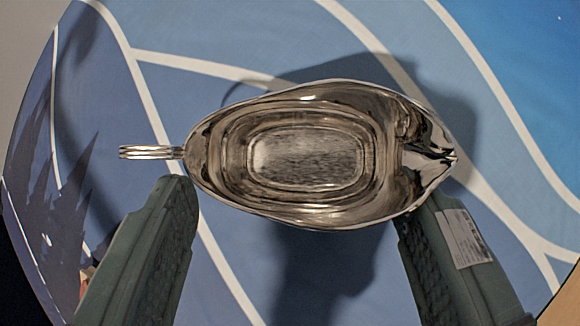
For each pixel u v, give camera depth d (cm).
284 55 16.8
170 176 9.0
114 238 6.4
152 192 8.3
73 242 22.2
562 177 12.2
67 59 22.7
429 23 14.6
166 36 18.9
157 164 19.0
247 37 17.4
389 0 15.2
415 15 14.8
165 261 7.4
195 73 18.2
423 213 6.8
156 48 19.2
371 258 15.7
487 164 14.0
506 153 13.6
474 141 14.2
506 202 13.6
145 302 5.8
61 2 22.2
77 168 21.6
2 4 13.8
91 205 21.1
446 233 5.9
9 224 28.3
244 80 17.4
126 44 20.1
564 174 12.2
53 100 23.2
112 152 20.2
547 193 12.6
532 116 12.9
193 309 18.5
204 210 18.1
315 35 16.3
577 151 11.7
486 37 13.6
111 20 20.8
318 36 16.3
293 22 16.6
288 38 16.7
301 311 16.7
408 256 7.9
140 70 19.5
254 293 17.4
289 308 16.9
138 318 5.2
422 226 6.7
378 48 15.5
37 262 25.3
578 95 11.5
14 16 16.7
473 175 14.2
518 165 13.3
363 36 15.7
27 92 25.8
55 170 22.9
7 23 16.3
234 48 17.6
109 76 20.5
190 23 18.4
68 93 22.3
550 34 11.9
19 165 26.2
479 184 14.1
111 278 5.1
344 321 16.0
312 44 16.4
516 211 13.4
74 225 22.0
